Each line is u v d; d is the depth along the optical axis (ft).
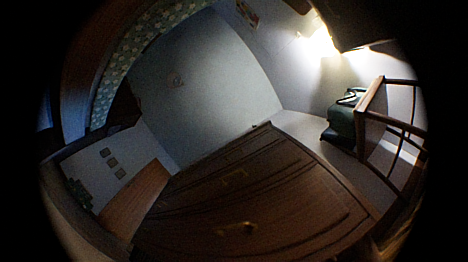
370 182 0.816
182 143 9.264
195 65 6.301
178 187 2.066
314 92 3.220
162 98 7.365
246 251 0.470
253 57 6.012
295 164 0.901
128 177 4.865
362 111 0.639
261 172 1.096
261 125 2.274
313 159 0.795
